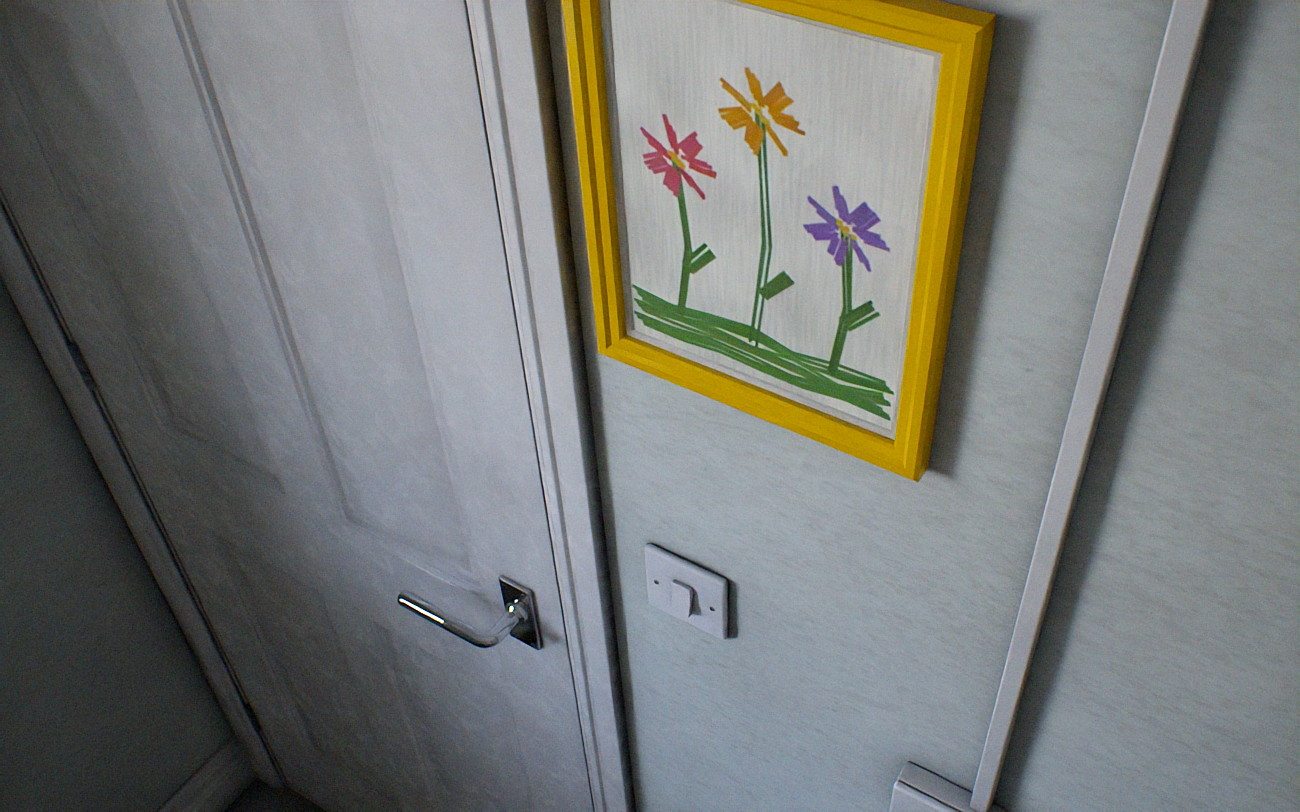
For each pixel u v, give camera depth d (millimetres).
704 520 1078
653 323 945
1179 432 751
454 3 862
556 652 1394
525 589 1334
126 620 1968
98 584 1892
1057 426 800
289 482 1506
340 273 1161
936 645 1009
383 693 1777
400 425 1277
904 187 743
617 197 879
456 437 1223
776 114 761
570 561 1219
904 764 1144
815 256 815
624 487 1114
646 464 1074
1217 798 937
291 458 1461
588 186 872
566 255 949
